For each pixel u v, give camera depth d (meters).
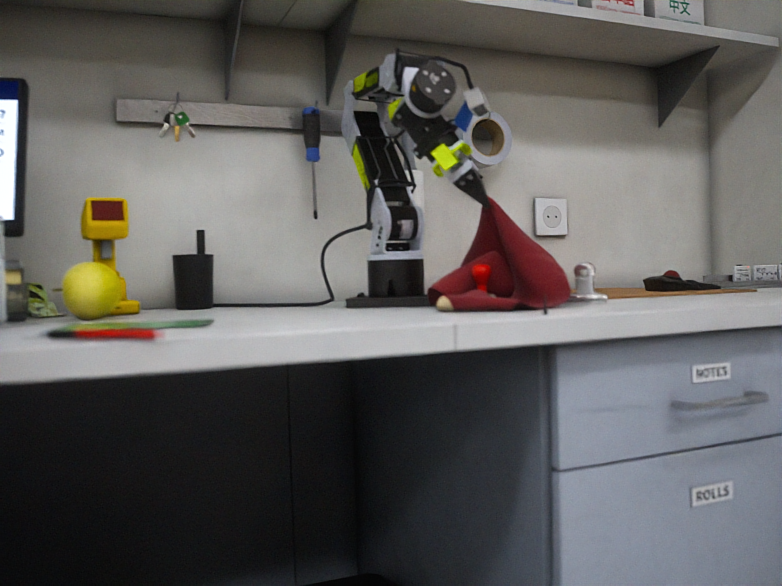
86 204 1.130
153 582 1.339
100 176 1.312
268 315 1.026
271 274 1.434
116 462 1.313
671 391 0.920
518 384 0.912
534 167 1.664
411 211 1.192
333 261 1.483
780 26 1.652
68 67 1.289
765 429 0.986
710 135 1.859
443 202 1.576
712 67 1.797
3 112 1.099
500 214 1.094
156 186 1.350
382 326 0.755
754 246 1.748
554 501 0.867
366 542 1.441
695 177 1.850
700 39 1.569
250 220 1.417
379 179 1.240
